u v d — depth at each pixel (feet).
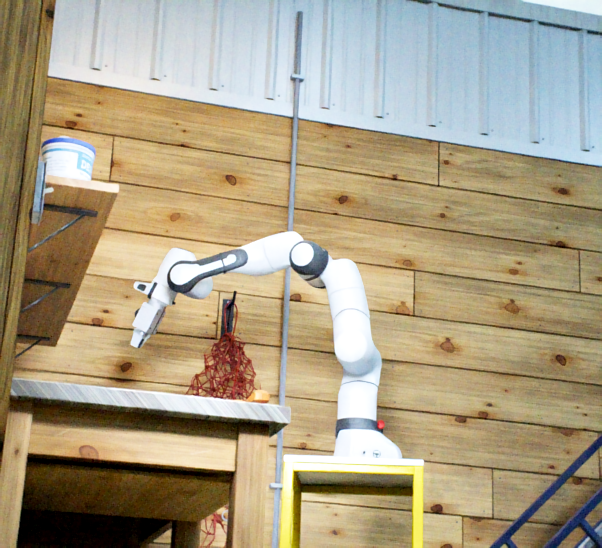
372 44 17.435
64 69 16.066
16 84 8.305
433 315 16.460
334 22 17.375
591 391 16.747
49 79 15.999
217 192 16.157
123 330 15.282
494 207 17.192
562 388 16.646
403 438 15.837
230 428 9.514
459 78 17.651
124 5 16.585
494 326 16.677
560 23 18.288
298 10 17.277
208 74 16.612
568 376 16.723
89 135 15.918
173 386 15.240
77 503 10.765
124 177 15.876
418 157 17.107
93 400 9.147
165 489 9.922
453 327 16.487
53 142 10.457
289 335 15.839
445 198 17.030
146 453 9.288
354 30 17.424
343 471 11.354
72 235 11.207
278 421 9.473
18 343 14.897
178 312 15.537
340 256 16.354
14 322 7.852
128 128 16.090
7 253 7.950
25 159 8.188
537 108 17.773
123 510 11.045
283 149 16.595
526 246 17.143
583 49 18.285
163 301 13.142
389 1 17.717
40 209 8.609
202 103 16.501
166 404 9.282
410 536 15.481
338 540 15.223
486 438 16.141
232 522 9.297
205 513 11.025
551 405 16.528
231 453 9.459
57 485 9.934
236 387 15.449
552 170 17.616
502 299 16.802
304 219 16.373
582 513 13.348
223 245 15.974
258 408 9.462
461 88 17.611
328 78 17.016
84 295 15.283
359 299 12.372
